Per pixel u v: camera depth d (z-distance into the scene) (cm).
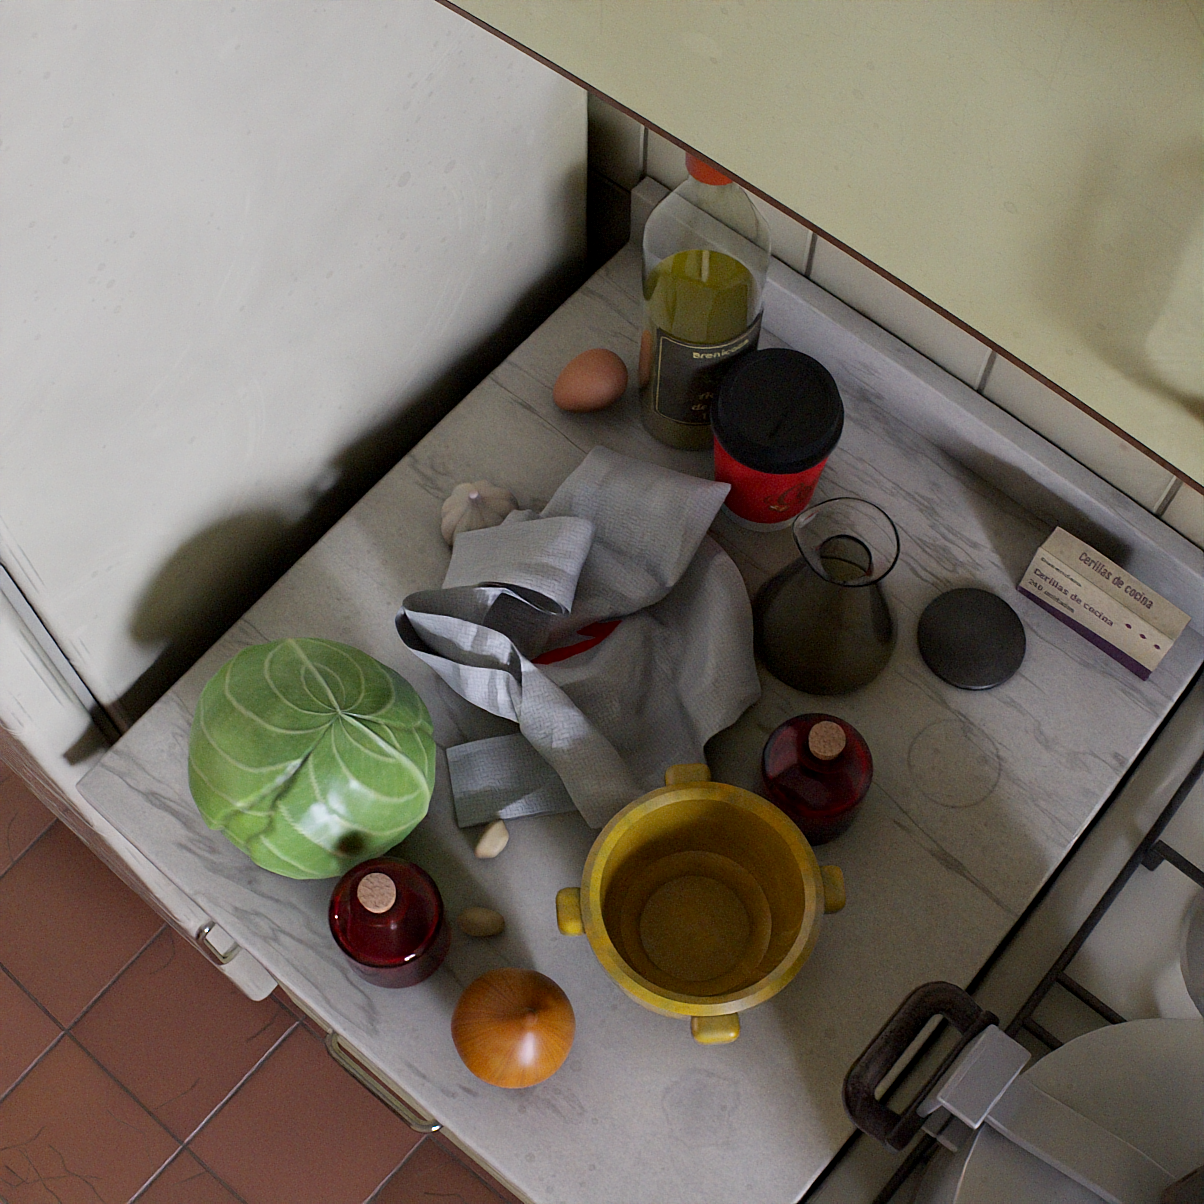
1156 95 41.3
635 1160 97.3
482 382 120.8
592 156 125.0
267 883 104.9
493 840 104.4
